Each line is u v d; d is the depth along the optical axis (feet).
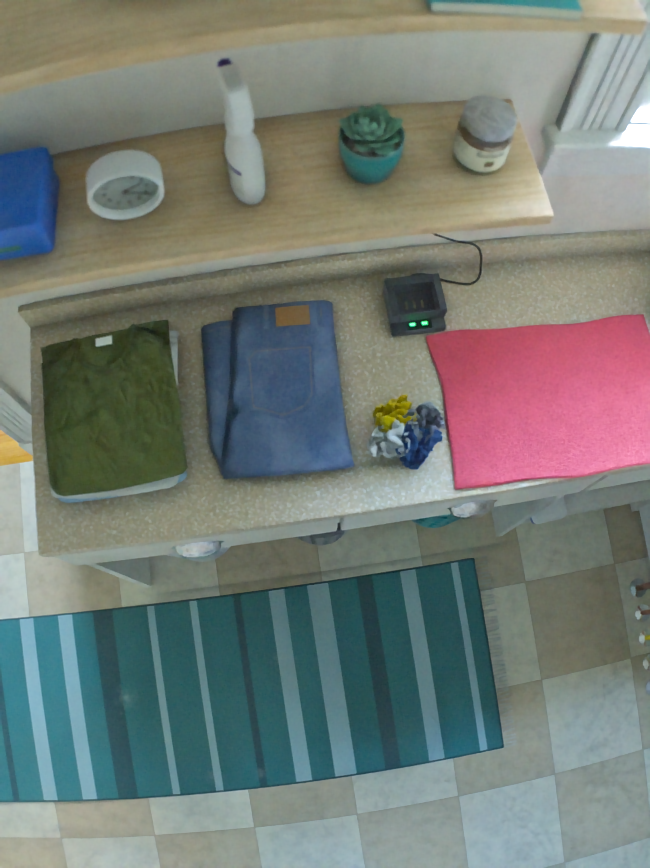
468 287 4.619
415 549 7.131
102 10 1.834
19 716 6.657
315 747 6.611
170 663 6.823
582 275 4.650
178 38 1.790
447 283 4.626
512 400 4.401
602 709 6.681
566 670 6.796
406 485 4.280
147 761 6.564
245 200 2.951
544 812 6.415
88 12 1.834
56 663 6.808
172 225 2.962
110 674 6.788
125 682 6.769
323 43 2.708
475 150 2.863
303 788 6.521
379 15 1.811
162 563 7.099
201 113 3.027
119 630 6.903
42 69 1.780
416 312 4.385
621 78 2.958
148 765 6.553
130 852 6.324
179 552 4.505
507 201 2.994
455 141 2.956
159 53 1.822
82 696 6.725
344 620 6.934
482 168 2.963
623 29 1.877
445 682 6.768
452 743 6.608
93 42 1.796
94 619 6.930
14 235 2.735
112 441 4.106
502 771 6.542
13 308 4.393
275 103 3.040
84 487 4.031
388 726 6.661
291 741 6.627
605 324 4.534
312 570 7.081
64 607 6.977
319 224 2.958
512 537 7.155
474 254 4.527
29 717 6.657
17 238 2.758
